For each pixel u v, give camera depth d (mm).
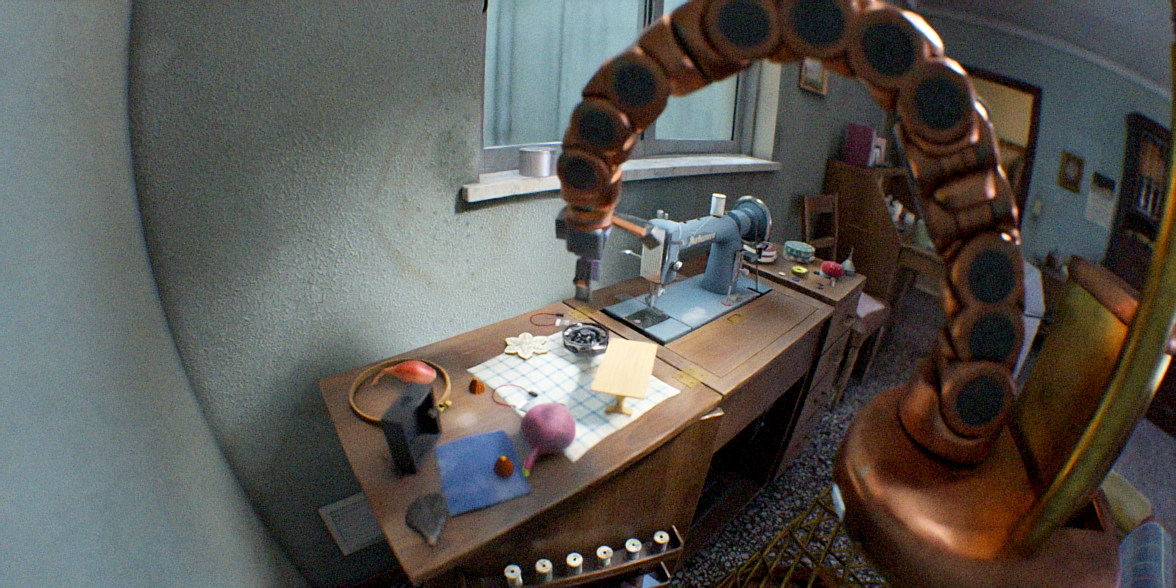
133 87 335
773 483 1484
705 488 1293
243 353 622
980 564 268
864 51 300
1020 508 308
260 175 556
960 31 2355
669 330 920
